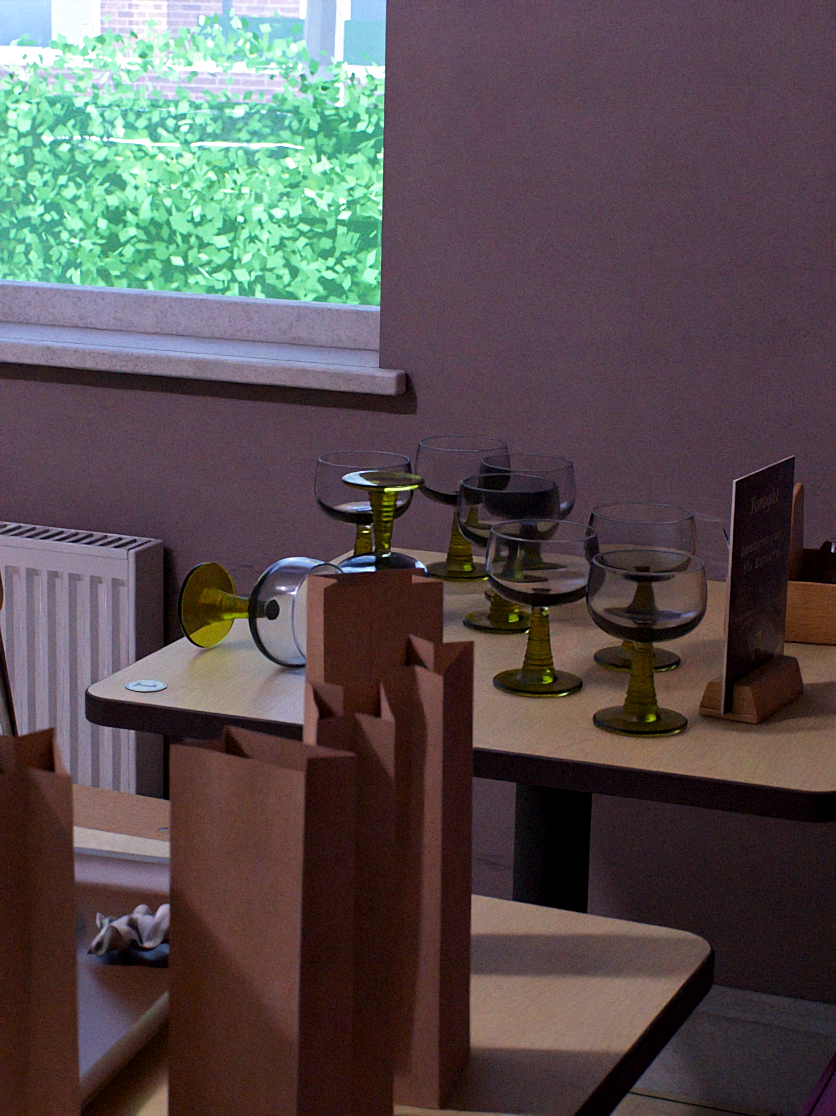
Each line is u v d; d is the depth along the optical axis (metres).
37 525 3.304
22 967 1.158
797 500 2.452
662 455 2.965
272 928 1.170
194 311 3.324
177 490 3.229
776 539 2.196
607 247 2.939
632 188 2.913
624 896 3.101
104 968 1.553
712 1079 3.083
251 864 1.171
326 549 3.163
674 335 2.929
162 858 1.702
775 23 2.810
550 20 2.910
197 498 3.220
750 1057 3.057
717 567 2.967
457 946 1.396
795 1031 3.030
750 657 2.174
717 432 2.933
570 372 2.988
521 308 2.996
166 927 1.551
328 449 3.133
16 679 3.284
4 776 1.133
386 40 2.993
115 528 3.276
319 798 1.174
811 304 2.859
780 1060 3.043
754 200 2.860
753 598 2.162
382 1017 1.272
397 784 1.348
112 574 3.185
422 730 1.338
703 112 2.862
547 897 2.400
